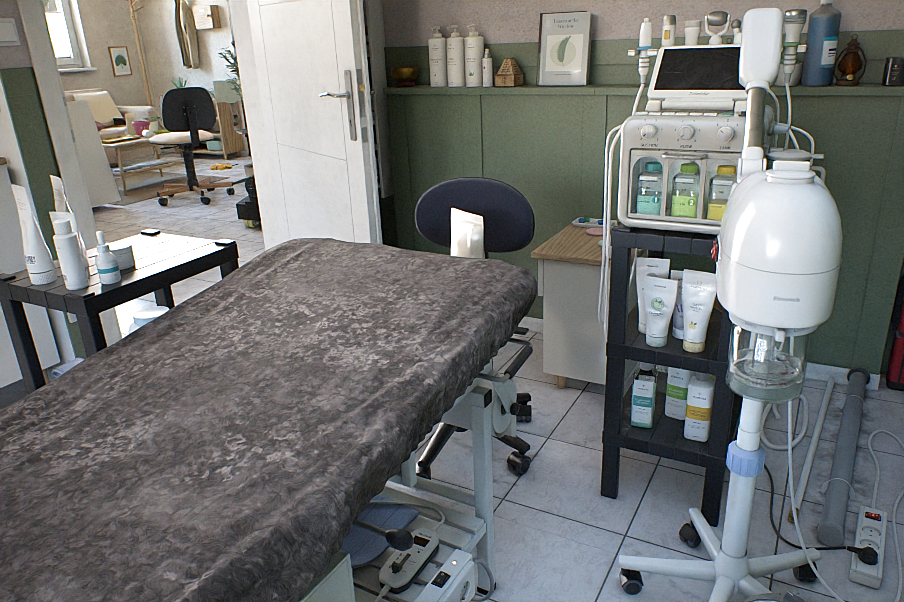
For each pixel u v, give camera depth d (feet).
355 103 7.861
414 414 3.349
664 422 5.902
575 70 8.107
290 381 3.667
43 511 2.892
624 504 5.932
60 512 2.885
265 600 2.559
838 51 7.006
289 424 3.348
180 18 23.374
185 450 3.262
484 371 4.593
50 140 7.621
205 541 2.665
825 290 3.400
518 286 4.355
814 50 6.802
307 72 8.681
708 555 5.325
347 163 8.393
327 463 3.070
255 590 2.553
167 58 24.933
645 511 5.836
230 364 3.901
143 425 3.482
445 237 6.751
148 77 25.641
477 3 8.662
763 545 5.401
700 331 5.214
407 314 4.155
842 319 7.534
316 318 4.252
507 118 8.598
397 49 9.378
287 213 10.428
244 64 10.261
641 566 4.878
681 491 6.064
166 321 4.442
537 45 8.448
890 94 6.591
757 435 4.260
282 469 3.060
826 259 3.338
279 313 4.354
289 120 9.510
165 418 3.507
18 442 3.412
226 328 4.271
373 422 3.294
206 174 21.614
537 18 8.370
